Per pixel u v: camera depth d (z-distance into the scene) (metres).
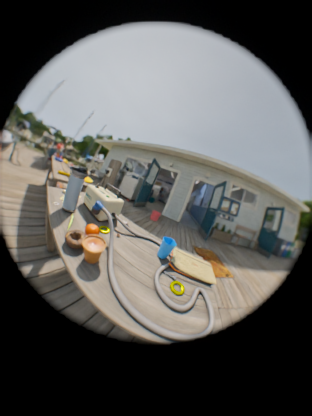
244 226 2.188
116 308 0.057
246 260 0.954
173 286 0.160
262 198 2.086
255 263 0.754
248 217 2.208
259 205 2.091
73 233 0.181
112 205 0.420
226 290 0.356
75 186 0.297
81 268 0.114
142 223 1.892
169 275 0.204
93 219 0.366
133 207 2.855
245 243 1.952
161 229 1.956
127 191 3.477
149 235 0.479
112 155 5.452
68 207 0.279
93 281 0.099
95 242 0.183
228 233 2.272
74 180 0.290
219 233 2.308
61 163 0.920
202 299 0.102
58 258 0.280
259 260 0.827
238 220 2.364
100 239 0.205
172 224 2.664
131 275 0.171
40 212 0.470
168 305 0.087
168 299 0.104
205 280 0.176
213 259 1.070
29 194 0.465
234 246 1.830
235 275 0.580
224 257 1.152
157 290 0.133
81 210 0.371
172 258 0.284
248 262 0.859
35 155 1.546
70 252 0.134
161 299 0.108
